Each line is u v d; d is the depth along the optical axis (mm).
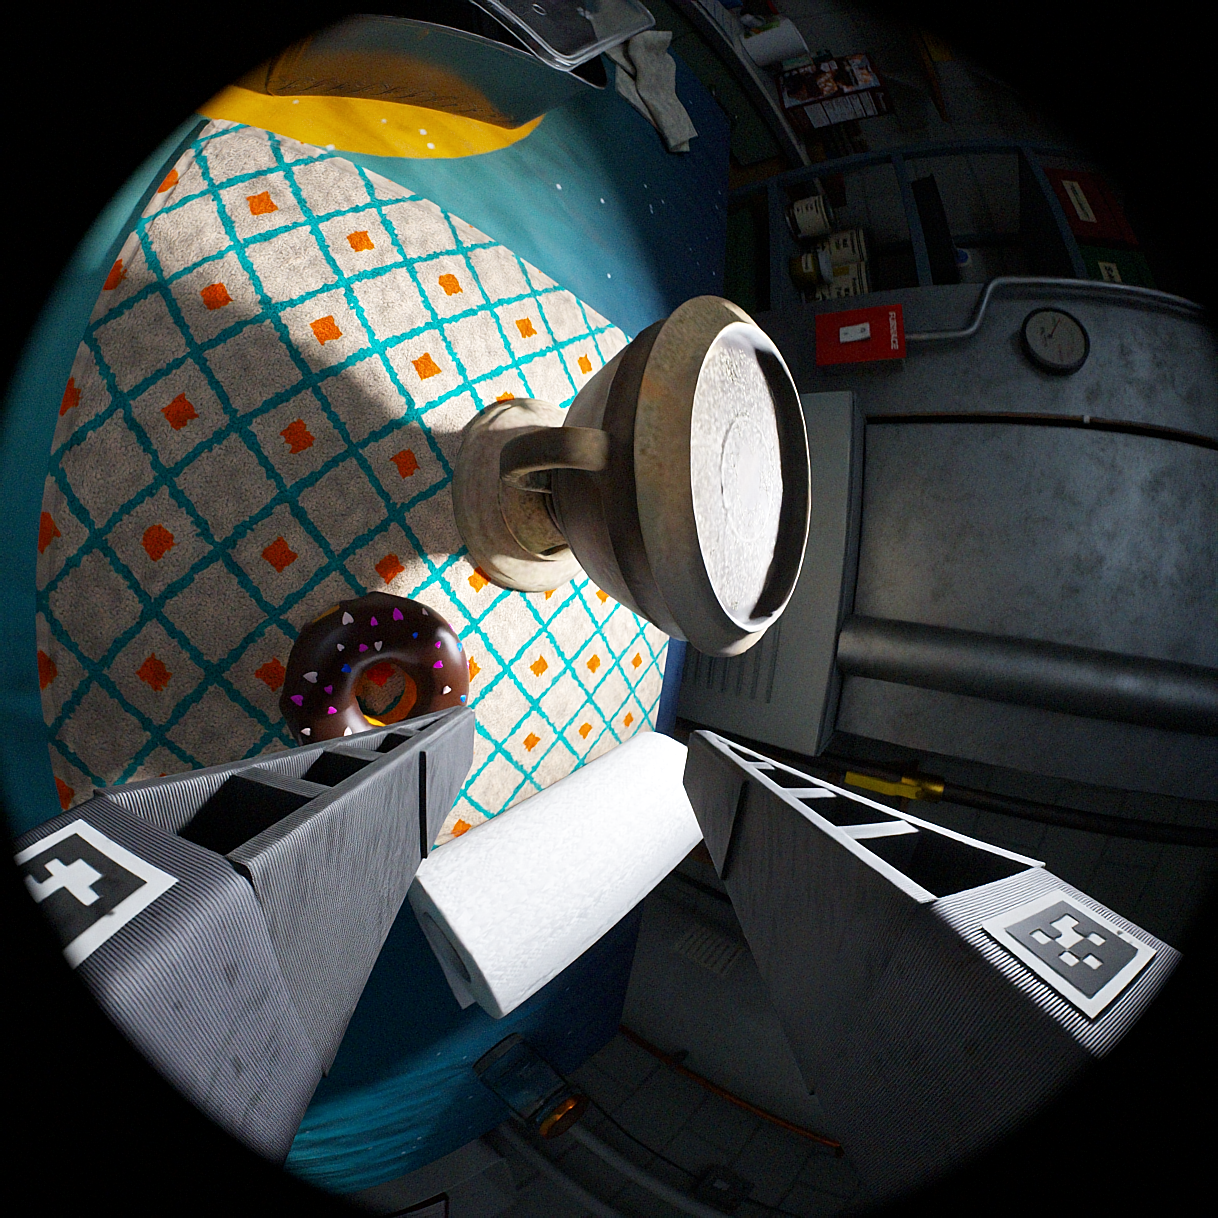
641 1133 727
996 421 436
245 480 146
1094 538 334
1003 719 408
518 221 227
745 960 997
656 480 126
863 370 519
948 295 431
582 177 256
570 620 317
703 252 402
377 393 186
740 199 870
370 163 144
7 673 62
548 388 271
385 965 216
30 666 74
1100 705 293
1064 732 355
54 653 83
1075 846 668
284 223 123
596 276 290
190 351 112
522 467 132
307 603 176
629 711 390
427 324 198
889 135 831
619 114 267
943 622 462
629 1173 490
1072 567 354
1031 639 367
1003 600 413
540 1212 419
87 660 96
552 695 312
